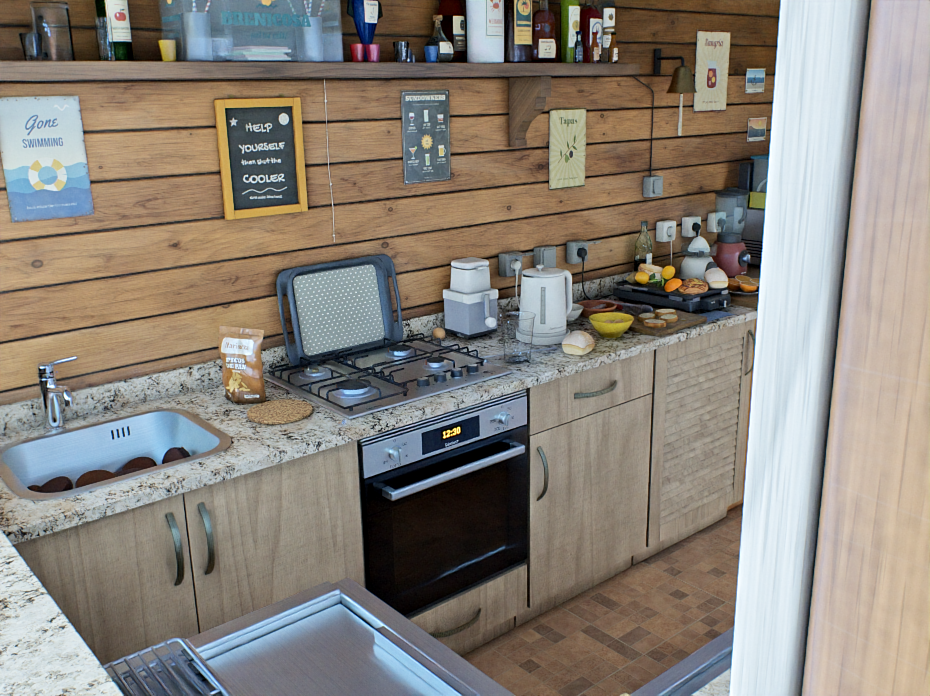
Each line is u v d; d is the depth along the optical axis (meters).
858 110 0.119
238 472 2.078
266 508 2.173
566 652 2.839
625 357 2.923
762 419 0.137
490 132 3.158
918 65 0.110
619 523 3.123
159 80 2.390
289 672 1.291
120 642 1.996
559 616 3.034
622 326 3.014
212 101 2.488
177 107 2.429
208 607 2.124
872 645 0.130
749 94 4.107
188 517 2.042
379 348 2.824
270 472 2.159
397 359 2.829
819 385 0.129
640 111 3.647
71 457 2.290
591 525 3.022
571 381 2.806
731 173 4.141
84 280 2.369
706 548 3.460
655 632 2.934
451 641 2.692
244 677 1.282
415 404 2.442
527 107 3.116
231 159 2.551
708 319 3.261
